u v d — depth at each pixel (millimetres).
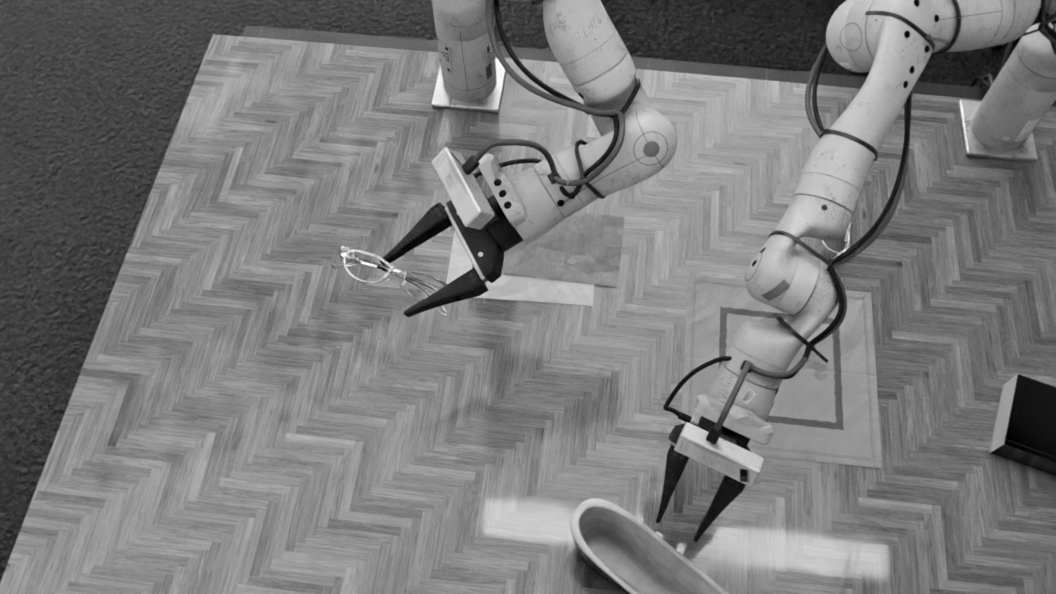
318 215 1421
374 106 1527
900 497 1197
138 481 1216
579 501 1199
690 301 1341
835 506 1192
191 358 1304
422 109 1523
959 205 1421
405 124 1508
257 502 1201
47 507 1199
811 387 1274
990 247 1384
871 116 993
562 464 1223
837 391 1270
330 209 1427
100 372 1294
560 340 1313
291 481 1215
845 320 1324
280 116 1518
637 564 1150
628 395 1271
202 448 1238
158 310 1342
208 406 1268
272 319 1333
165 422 1257
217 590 1146
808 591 1140
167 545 1174
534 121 1509
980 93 1536
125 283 1365
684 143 1484
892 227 1402
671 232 1401
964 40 1109
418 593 1143
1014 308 1332
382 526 1185
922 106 1519
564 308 1338
